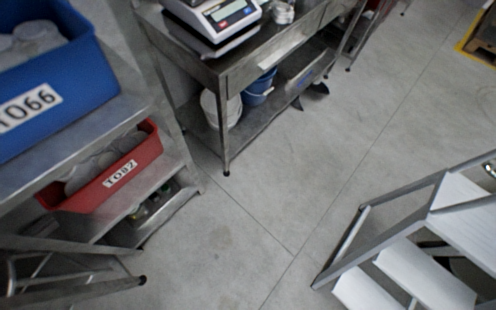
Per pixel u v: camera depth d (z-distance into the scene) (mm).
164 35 725
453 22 2590
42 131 471
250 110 1404
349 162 1573
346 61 2081
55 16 557
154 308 1083
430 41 2365
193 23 697
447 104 1942
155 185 844
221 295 1133
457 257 1101
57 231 1197
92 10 718
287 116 1711
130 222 1117
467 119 1880
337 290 1000
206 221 1294
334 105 1810
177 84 1240
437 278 860
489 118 1911
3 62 453
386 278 1244
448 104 1943
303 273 1216
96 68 469
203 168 1446
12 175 445
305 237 1306
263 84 1251
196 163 1458
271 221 1330
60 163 466
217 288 1146
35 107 427
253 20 765
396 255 885
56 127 489
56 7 499
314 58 1689
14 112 406
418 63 2171
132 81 586
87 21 429
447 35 2450
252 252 1241
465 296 840
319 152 1588
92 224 760
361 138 1681
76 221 760
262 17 807
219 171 1447
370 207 1300
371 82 1980
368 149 1640
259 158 1519
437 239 1212
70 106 481
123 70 601
